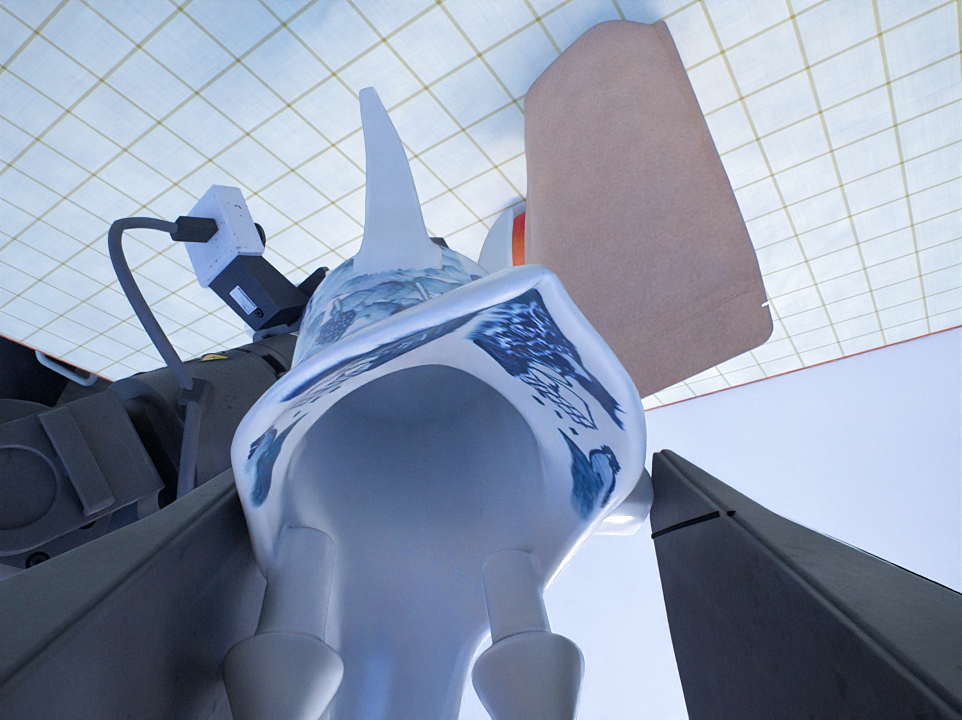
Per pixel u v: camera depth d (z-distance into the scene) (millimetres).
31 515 182
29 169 530
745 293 307
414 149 516
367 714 117
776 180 546
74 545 191
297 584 87
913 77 460
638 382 341
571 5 415
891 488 715
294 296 319
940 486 690
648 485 103
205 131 499
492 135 505
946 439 704
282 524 94
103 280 658
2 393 2111
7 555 179
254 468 77
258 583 95
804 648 61
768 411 826
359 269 114
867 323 733
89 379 2006
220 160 524
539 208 426
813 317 722
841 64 451
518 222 553
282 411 68
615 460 79
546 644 82
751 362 807
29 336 747
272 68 453
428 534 116
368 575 112
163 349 227
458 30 430
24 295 679
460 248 620
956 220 587
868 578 62
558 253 403
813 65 452
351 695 113
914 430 725
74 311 705
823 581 62
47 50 438
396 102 478
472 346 77
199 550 76
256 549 87
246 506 81
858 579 62
